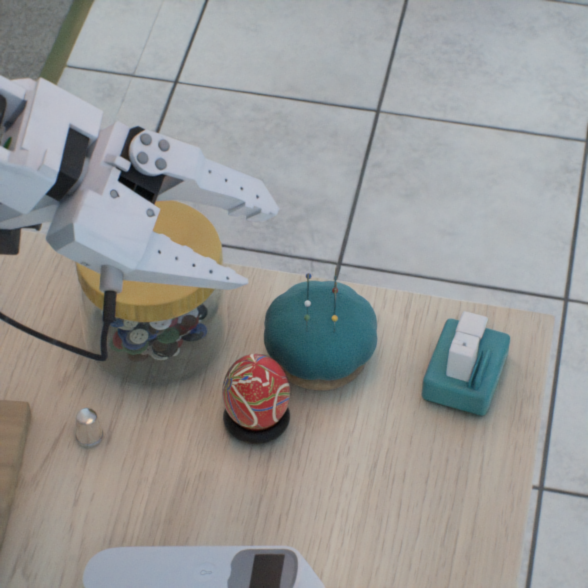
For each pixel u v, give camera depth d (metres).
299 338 1.090
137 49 2.475
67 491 1.064
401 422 1.100
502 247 2.216
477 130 2.362
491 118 2.378
